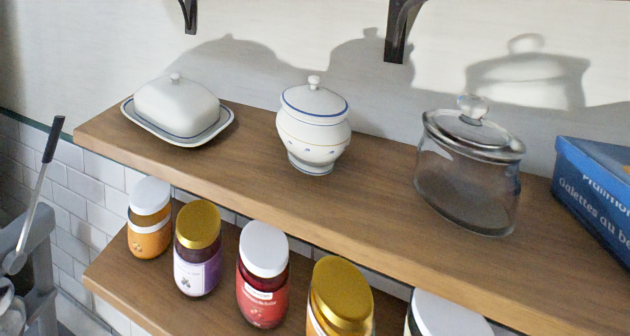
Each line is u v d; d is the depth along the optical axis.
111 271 0.446
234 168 0.335
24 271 0.916
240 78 0.494
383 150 0.372
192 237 0.404
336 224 0.264
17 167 0.858
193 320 0.386
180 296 0.414
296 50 0.444
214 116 0.407
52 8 0.700
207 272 0.404
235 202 0.299
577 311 0.199
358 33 0.402
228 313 0.394
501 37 0.335
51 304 0.662
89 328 0.741
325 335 0.322
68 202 0.761
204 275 0.403
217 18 0.500
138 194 0.479
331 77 0.426
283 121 0.334
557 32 0.313
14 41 0.792
